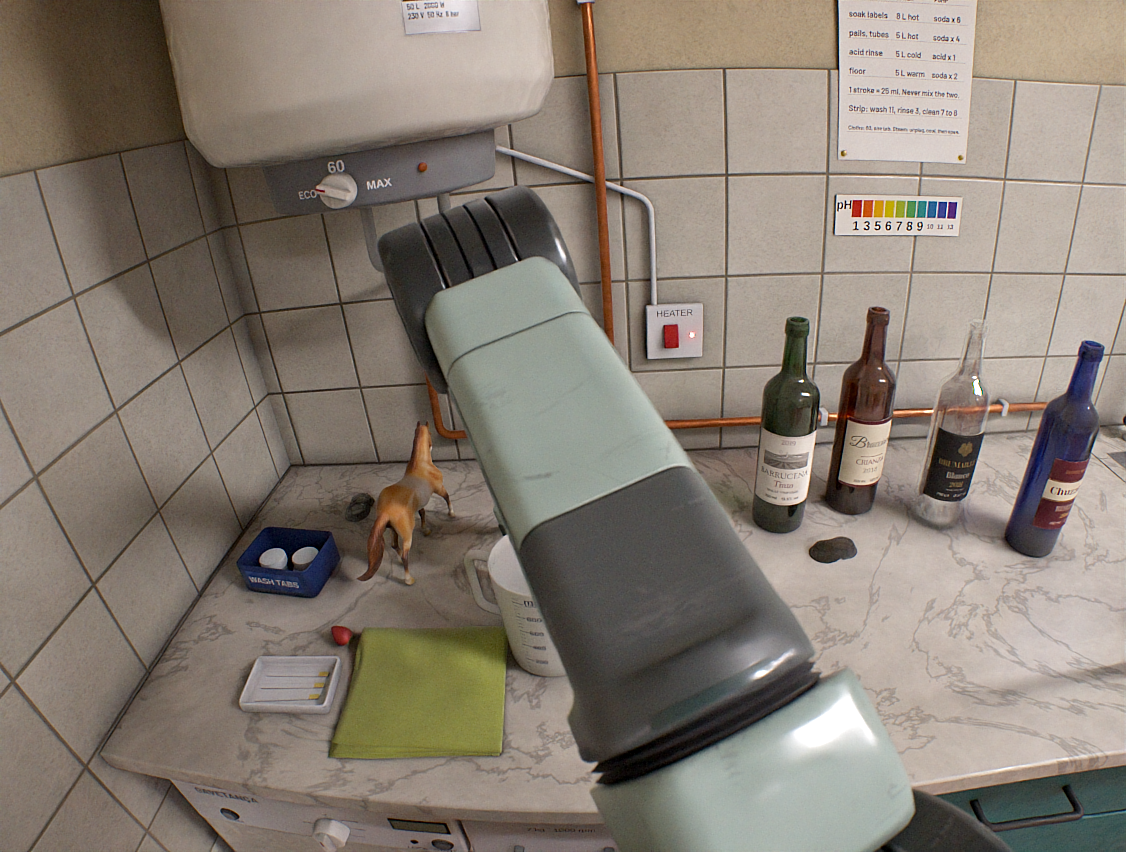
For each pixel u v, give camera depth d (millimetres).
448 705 631
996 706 533
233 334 953
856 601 701
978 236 827
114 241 675
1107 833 594
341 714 625
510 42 497
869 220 836
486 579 815
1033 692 535
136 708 637
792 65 751
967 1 670
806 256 875
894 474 918
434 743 587
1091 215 785
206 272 877
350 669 691
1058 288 848
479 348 278
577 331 275
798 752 160
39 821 488
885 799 157
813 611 699
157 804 660
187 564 803
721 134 804
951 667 589
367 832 632
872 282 883
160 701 648
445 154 567
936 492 766
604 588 203
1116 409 937
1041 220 801
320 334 996
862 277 881
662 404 1011
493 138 635
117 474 678
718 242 878
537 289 295
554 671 653
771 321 928
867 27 708
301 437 1096
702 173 832
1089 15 657
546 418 249
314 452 1109
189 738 602
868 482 813
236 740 601
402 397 1041
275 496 1039
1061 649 573
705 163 825
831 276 885
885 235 846
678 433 1035
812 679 182
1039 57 694
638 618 195
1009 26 681
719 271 898
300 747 594
